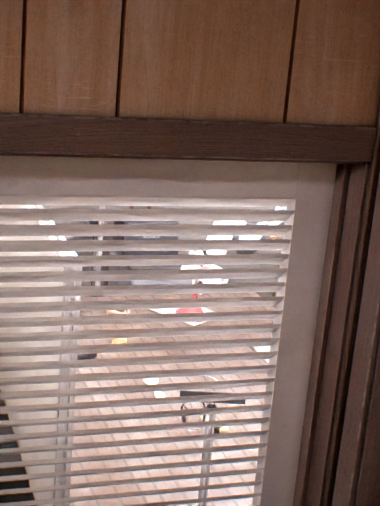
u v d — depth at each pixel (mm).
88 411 3100
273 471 1758
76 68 1344
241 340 1657
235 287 1625
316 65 1453
